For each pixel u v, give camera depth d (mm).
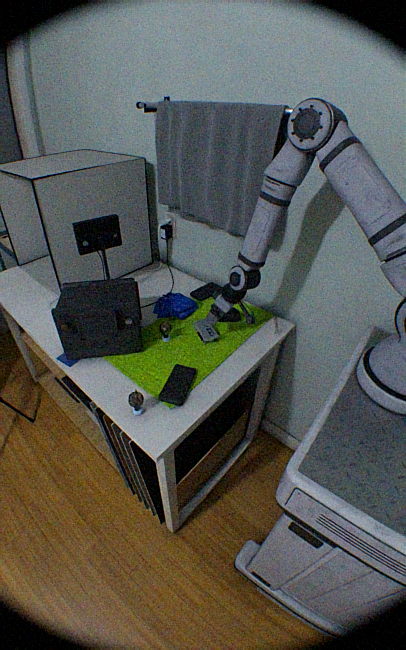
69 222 1097
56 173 988
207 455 1216
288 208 978
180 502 1231
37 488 1337
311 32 671
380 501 463
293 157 638
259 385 1284
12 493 1306
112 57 1140
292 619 961
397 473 501
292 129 601
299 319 1155
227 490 1376
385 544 428
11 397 1751
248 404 1411
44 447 1509
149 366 956
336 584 651
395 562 429
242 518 1276
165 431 780
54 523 1220
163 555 1150
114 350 972
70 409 1632
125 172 1181
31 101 1670
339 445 549
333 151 567
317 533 550
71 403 1665
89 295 947
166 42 954
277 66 778
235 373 947
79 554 1131
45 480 1371
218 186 976
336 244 926
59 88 1468
